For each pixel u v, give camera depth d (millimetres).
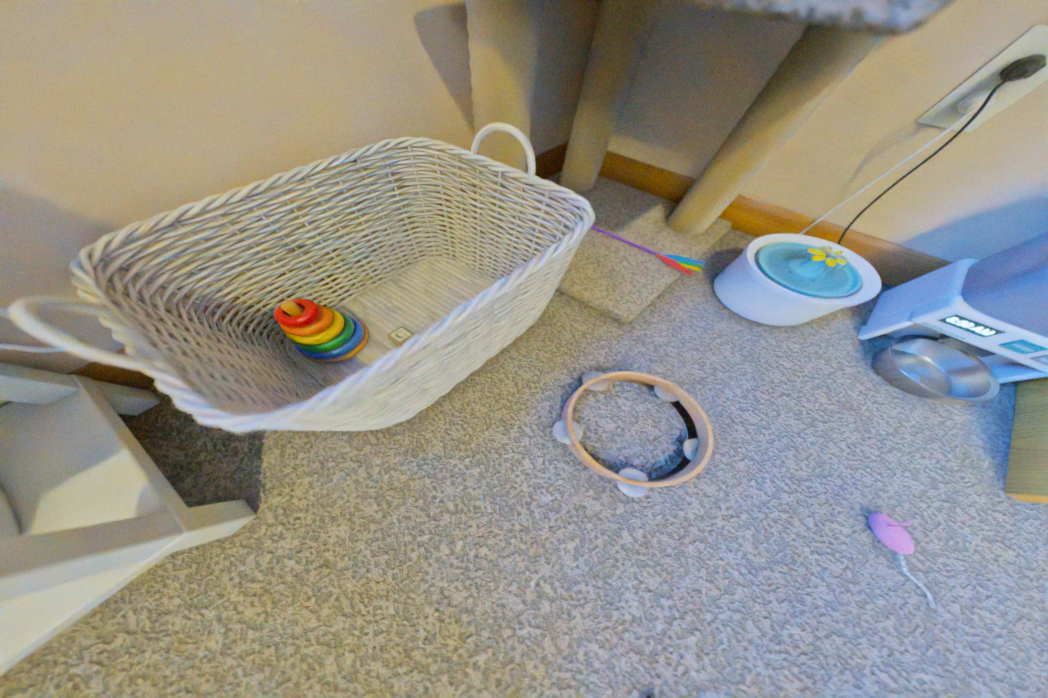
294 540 363
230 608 328
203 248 358
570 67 604
